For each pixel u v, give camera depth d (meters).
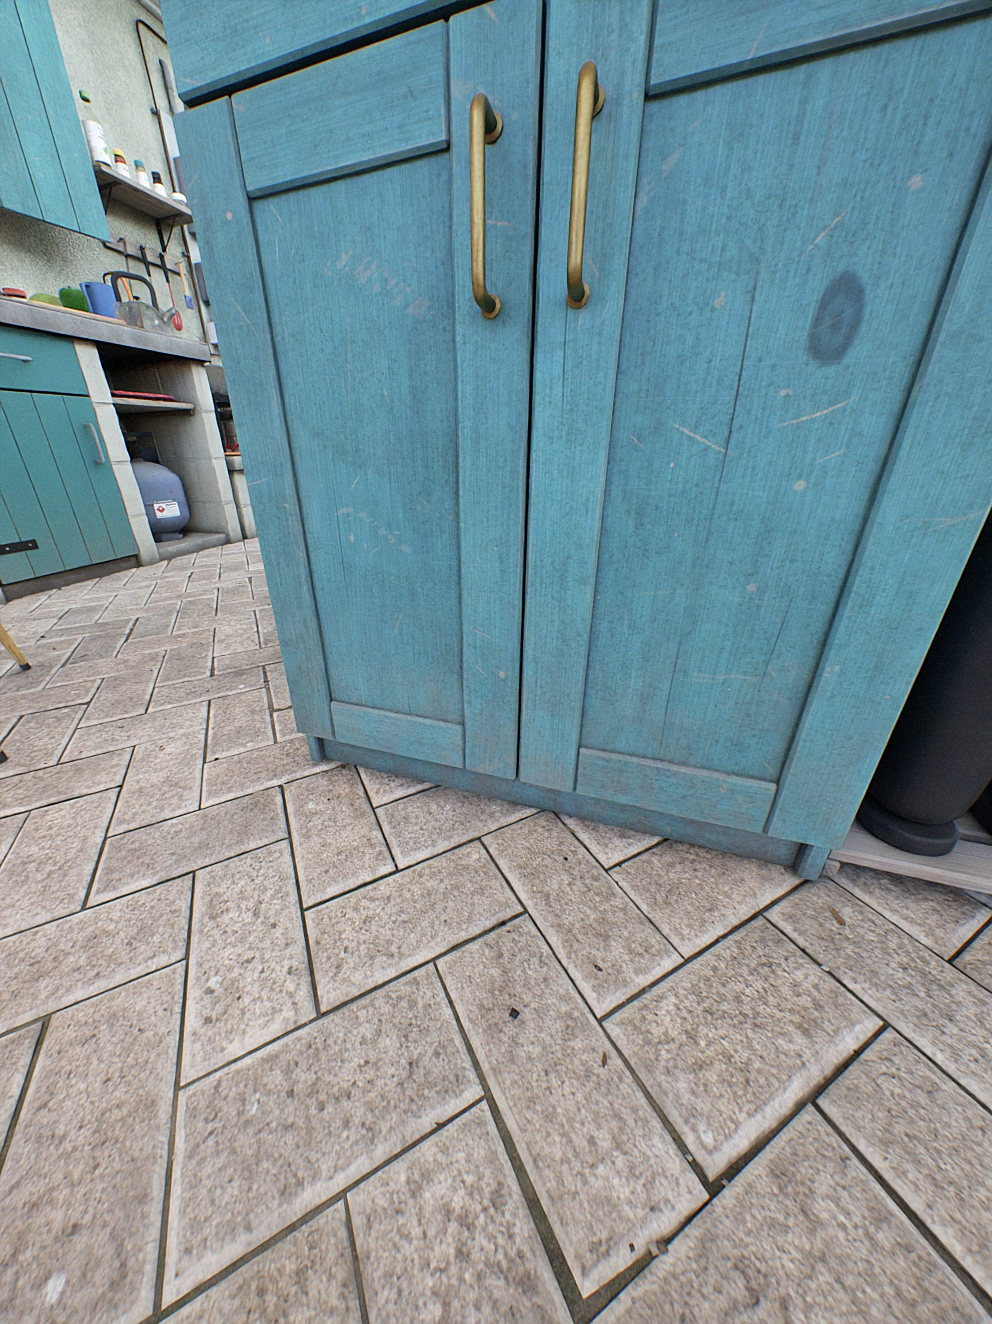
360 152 0.328
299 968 0.391
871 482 0.307
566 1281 0.245
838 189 0.262
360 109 0.318
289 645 0.545
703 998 0.362
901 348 0.278
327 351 0.399
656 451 0.343
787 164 0.265
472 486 0.394
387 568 0.464
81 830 0.540
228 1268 0.251
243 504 2.231
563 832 0.519
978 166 0.242
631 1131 0.293
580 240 0.277
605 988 0.370
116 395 1.669
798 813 0.409
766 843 0.466
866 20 0.232
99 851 0.518
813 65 0.247
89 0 1.863
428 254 0.344
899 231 0.260
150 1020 0.357
